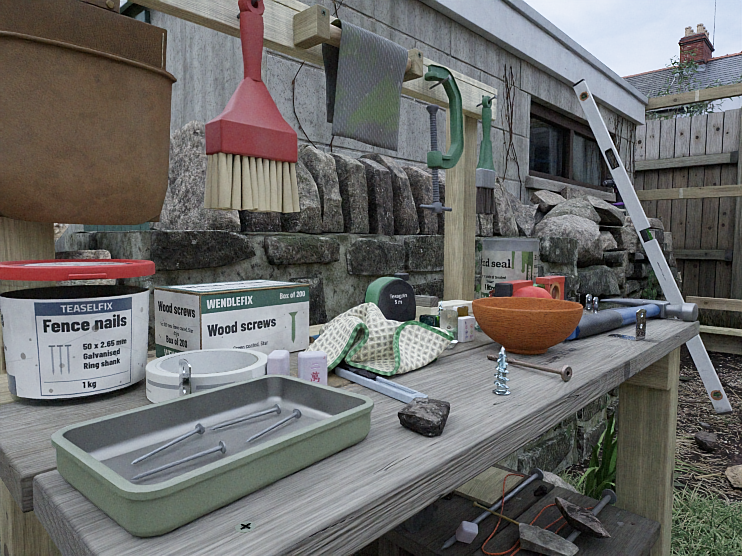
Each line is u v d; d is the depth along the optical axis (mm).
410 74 749
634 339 622
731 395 2606
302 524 216
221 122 522
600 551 678
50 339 359
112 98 431
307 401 349
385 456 285
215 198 536
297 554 204
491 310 522
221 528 213
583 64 2876
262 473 242
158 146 478
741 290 4002
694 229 4255
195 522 218
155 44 506
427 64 839
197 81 1647
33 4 427
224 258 819
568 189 2707
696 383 2816
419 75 753
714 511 1457
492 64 2239
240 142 538
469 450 298
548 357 529
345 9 1582
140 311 405
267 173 569
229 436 305
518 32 2305
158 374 369
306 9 616
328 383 431
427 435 312
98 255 769
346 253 1047
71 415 350
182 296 477
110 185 443
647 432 776
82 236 926
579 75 2842
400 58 713
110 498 212
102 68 420
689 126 4245
